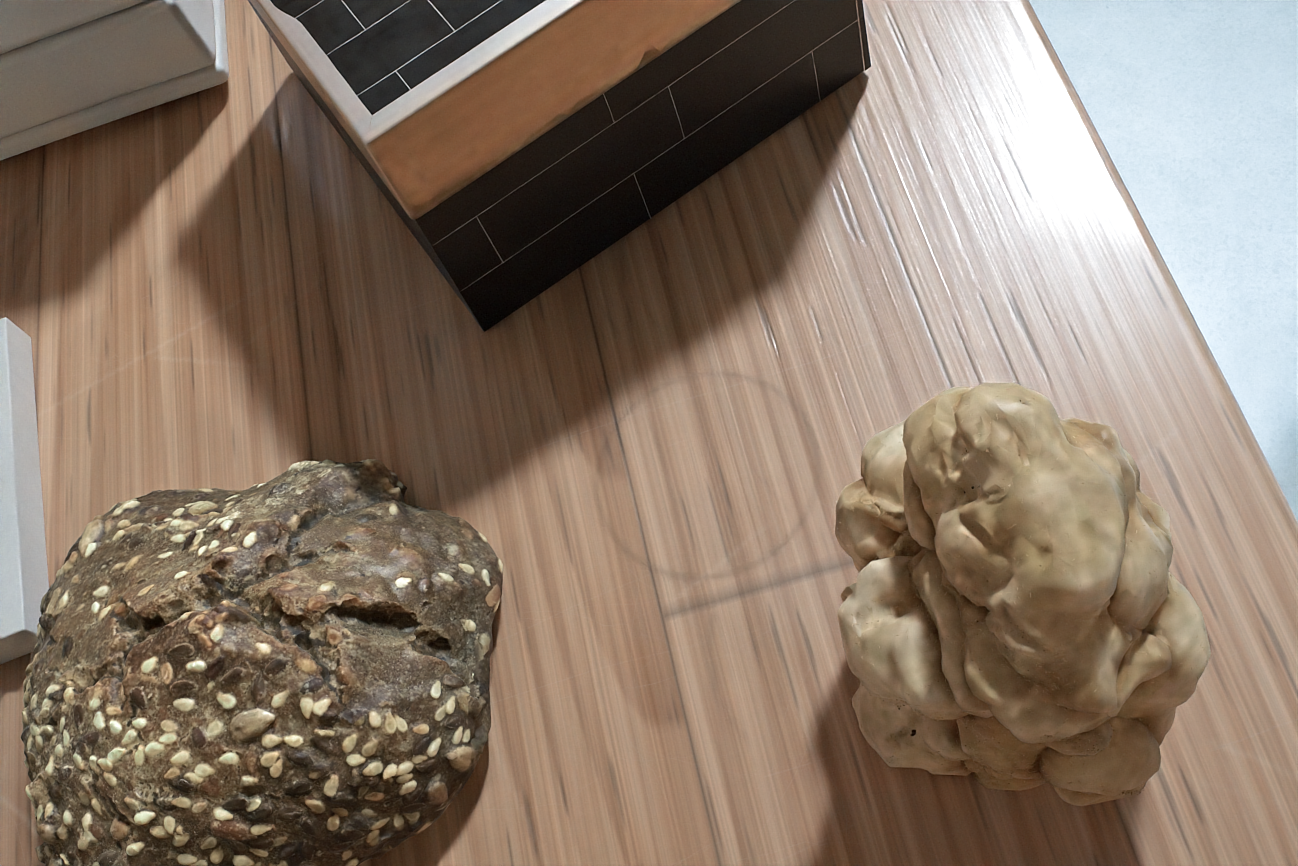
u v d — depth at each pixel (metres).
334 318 0.351
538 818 0.277
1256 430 1.061
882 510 0.240
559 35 0.277
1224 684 0.258
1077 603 0.202
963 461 0.209
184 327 0.361
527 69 0.279
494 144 0.289
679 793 0.273
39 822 0.278
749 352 0.317
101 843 0.262
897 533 0.241
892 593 0.231
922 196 0.326
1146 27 1.268
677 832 0.269
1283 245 1.130
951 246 0.318
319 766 0.258
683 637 0.288
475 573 0.291
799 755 0.271
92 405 0.356
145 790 0.259
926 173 0.329
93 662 0.275
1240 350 1.096
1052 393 0.295
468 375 0.333
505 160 0.296
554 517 0.309
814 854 0.261
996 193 0.322
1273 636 0.260
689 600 0.291
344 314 0.351
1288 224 1.138
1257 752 0.251
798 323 0.318
